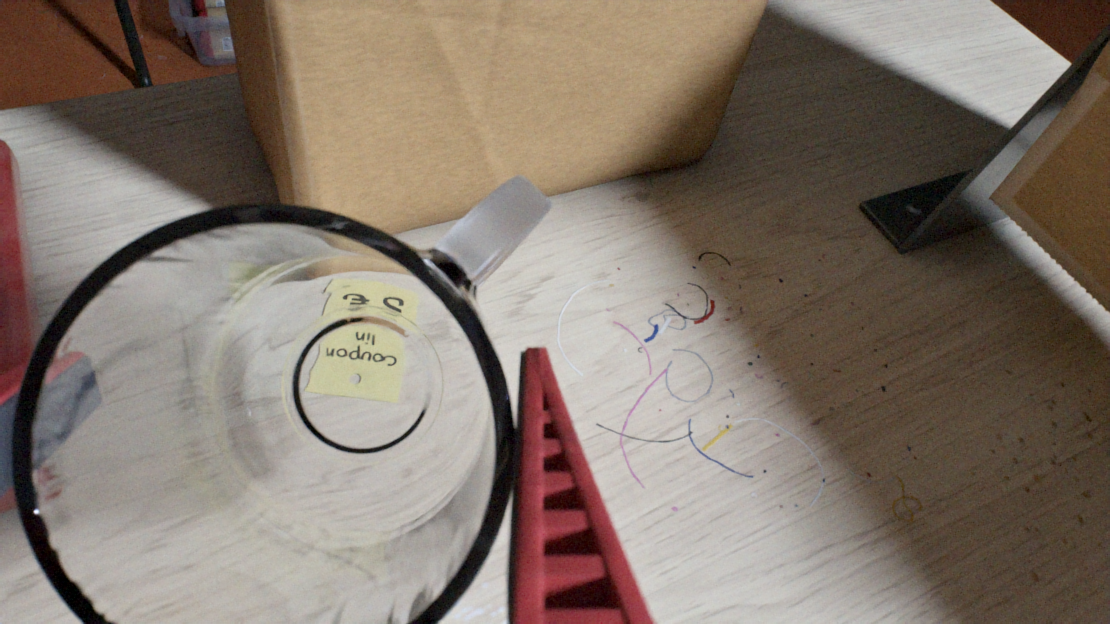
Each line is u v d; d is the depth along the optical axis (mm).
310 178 284
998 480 305
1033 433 322
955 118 458
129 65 1699
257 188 338
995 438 317
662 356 317
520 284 328
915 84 474
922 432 314
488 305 319
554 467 113
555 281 332
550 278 333
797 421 307
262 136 328
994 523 293
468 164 318
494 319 315
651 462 286
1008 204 325
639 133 354
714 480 286
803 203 389
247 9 272
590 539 96
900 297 359
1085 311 373
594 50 301
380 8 245
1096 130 287
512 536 95
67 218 313
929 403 323
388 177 304
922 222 367
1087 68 313
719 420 302
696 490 282
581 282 334
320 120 265
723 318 334
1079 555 290
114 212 318
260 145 339
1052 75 508
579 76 308
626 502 275
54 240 305
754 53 467
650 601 254
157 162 339
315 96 257
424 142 299
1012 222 406
